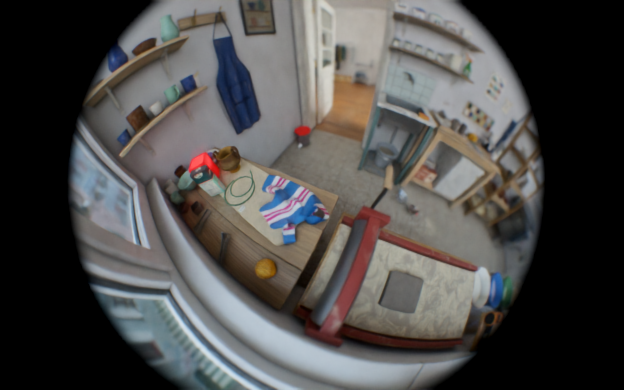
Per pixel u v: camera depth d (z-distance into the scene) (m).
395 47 0.596
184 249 0.284
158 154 0.508
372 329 0.260
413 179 1.311
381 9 1.568
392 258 0.399
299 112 1.830
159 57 0.237
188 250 0.283
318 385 0.082
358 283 0.268
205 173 0.471
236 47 0.611
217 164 0.734
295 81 1.423
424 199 1.294
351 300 0.245
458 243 0.896
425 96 0.859
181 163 0.684
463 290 0.228
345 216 0.500
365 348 0.215
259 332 0.177
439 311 0.223
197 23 0.267
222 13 0.325
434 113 0.837
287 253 0.438
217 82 0.641
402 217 1.208
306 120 1.931
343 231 0.482
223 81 0.660
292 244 0.457
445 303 0.233
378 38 2.575
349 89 3.608
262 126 1.306
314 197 0.535
